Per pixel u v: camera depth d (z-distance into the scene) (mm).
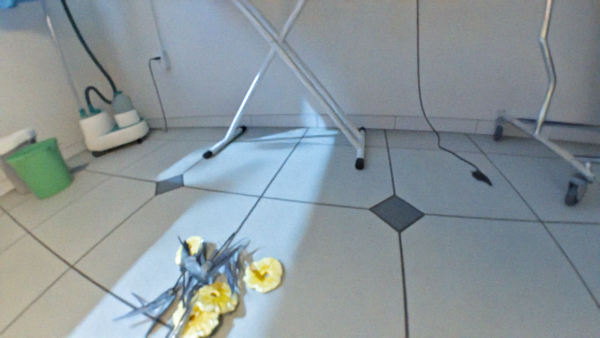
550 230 408
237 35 1019
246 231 535
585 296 261
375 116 1034
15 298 338
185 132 1311
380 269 409
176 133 1312
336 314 342
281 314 350
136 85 1358
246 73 1110
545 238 393
